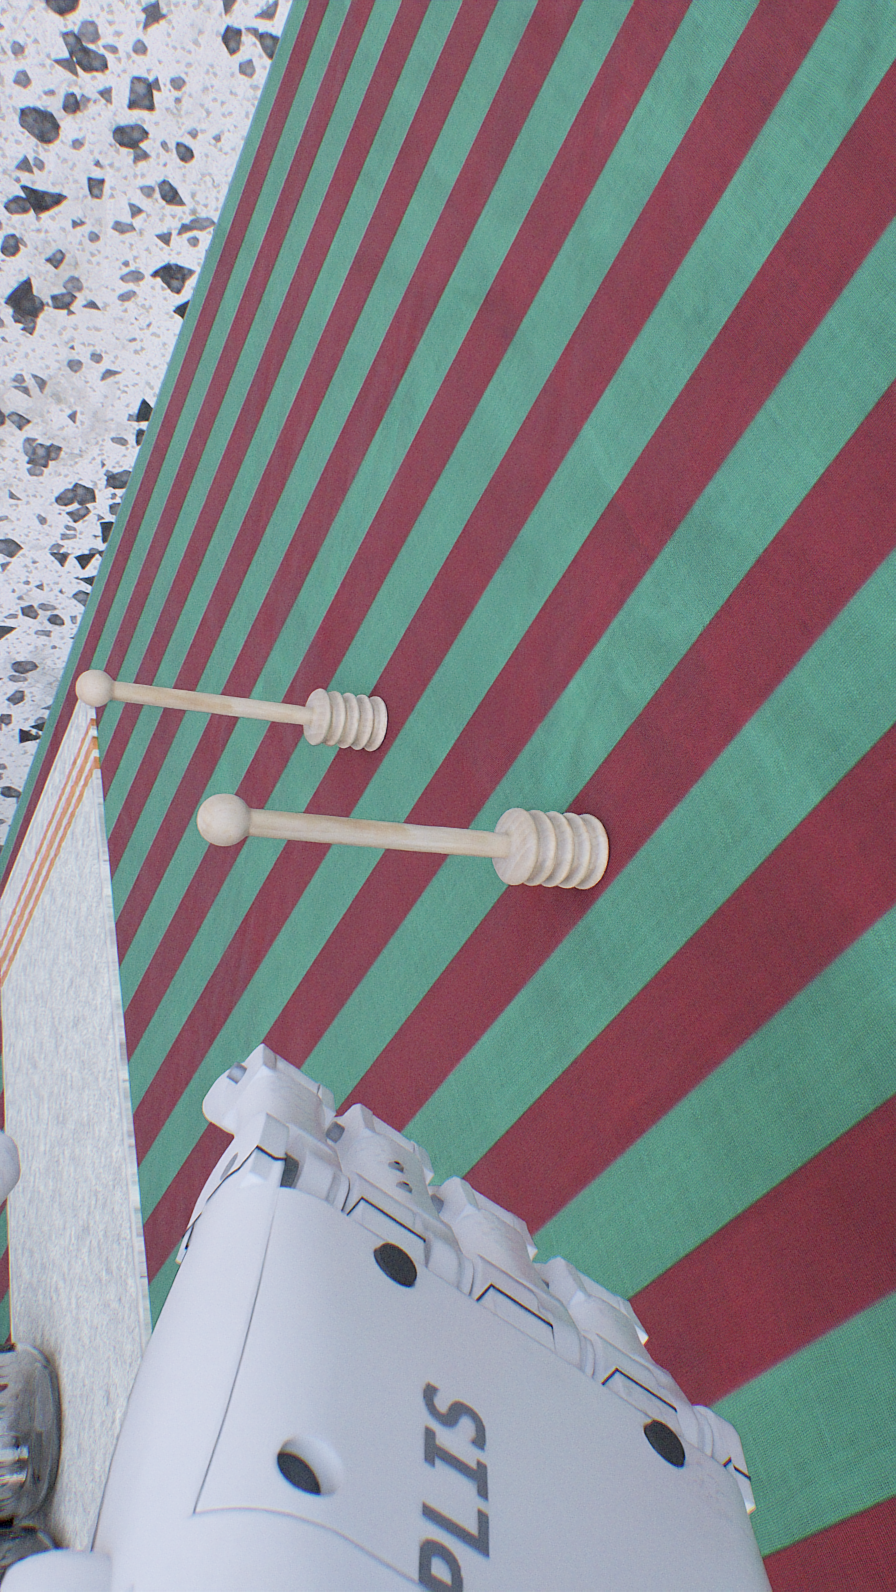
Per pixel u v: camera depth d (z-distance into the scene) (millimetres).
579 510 371
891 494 269
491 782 398
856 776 269
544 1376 149
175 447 751
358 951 467
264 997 541
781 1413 268
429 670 442
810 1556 258
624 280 364
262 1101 188
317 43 611
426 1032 417
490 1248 192
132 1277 643
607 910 339
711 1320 289
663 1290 304
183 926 644
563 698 368
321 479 547
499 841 332
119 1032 712
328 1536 107
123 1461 121
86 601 909
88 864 810
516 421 408
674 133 350
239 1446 113
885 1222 250
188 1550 105
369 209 533
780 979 282
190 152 694
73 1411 709
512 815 337
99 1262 696
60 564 879
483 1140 380
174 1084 630
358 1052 458
